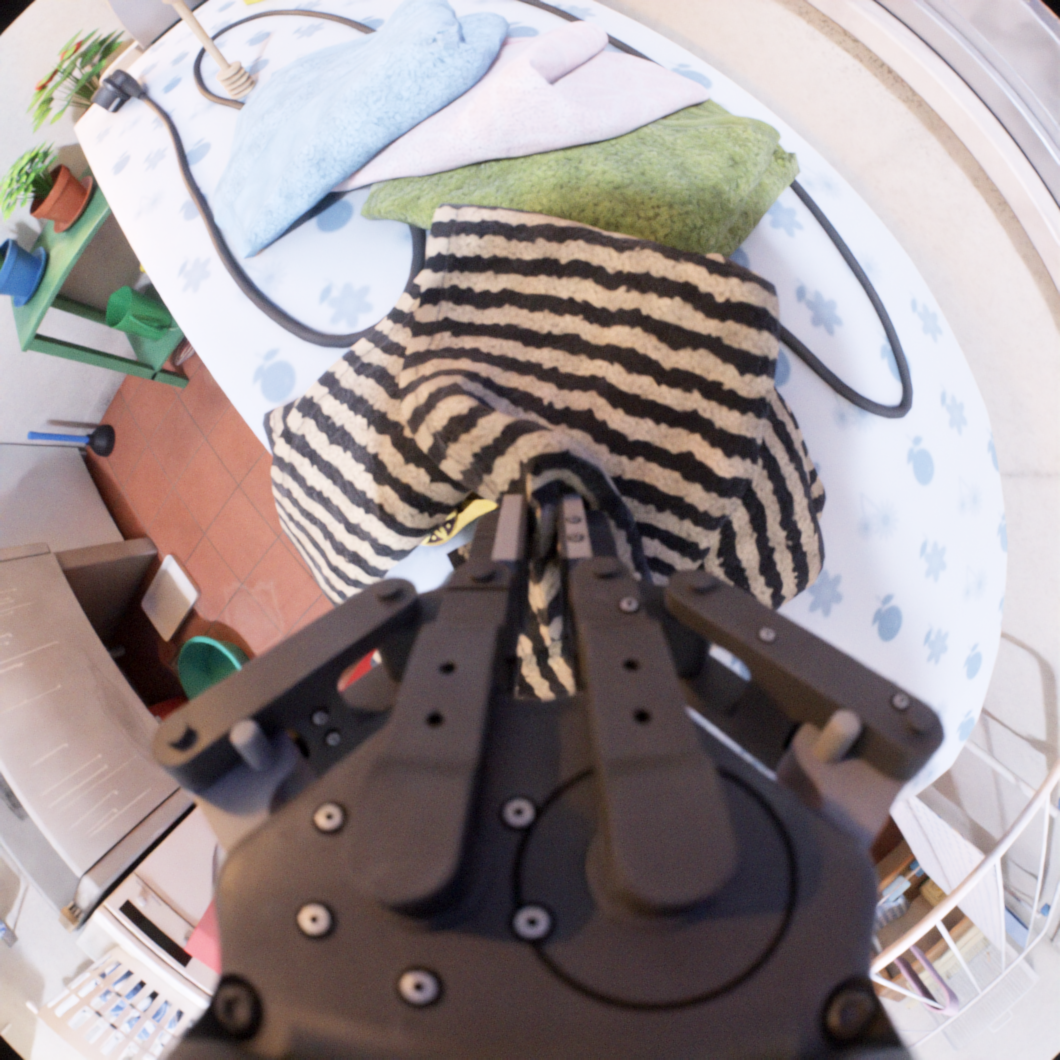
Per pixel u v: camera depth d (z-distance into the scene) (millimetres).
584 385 137
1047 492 189
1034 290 117
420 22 95
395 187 149
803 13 94
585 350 138
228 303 169
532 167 135
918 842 460
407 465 144
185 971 313
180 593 1075
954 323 196
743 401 123
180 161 150
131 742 577
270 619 1087
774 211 166
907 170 141
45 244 392
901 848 1188
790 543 149
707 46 162
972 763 536
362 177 147
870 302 170
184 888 452
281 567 1071
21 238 351
